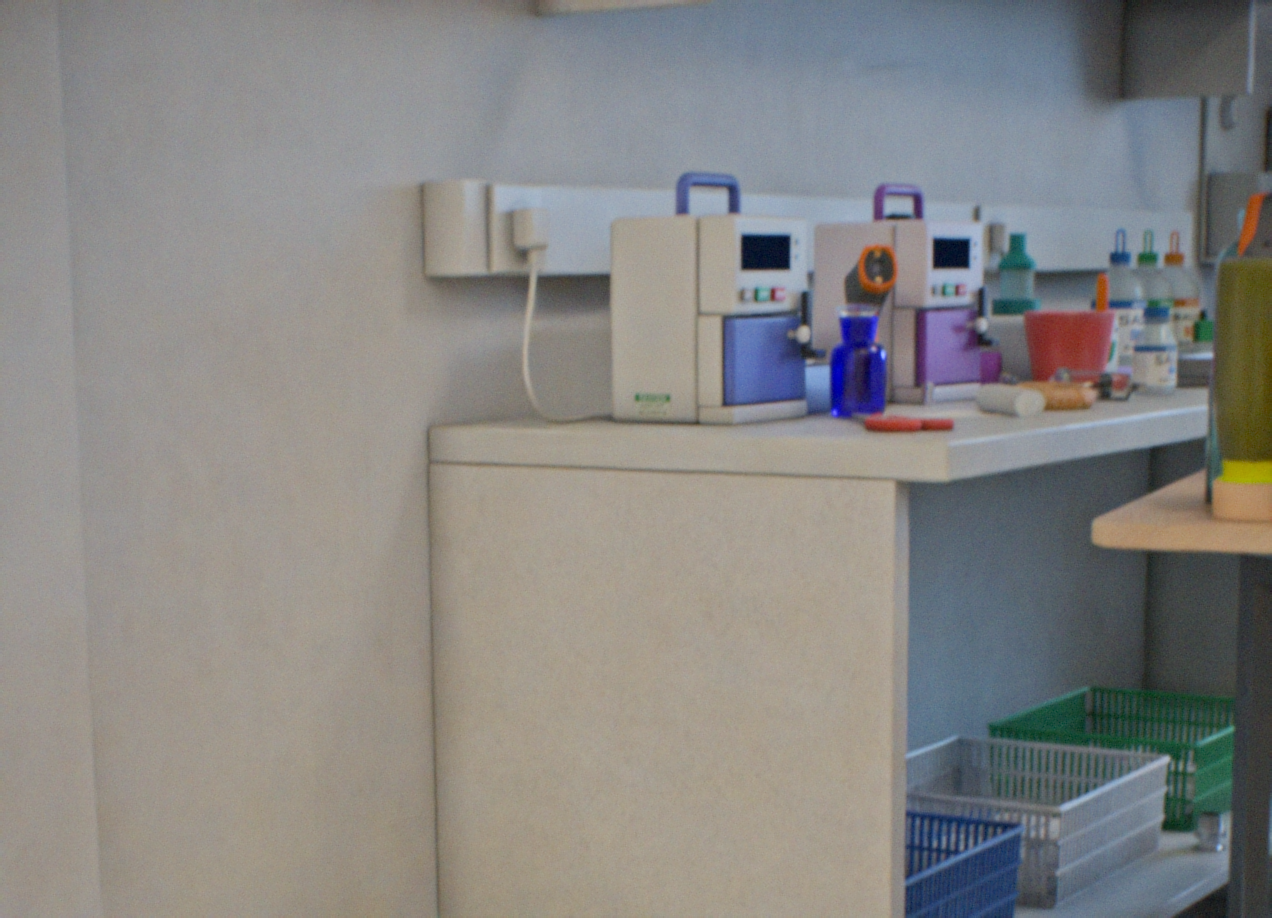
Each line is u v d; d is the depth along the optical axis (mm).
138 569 2084
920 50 3230
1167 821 3201
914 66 3219
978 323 2772
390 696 2393
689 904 2326
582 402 2631
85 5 1976
